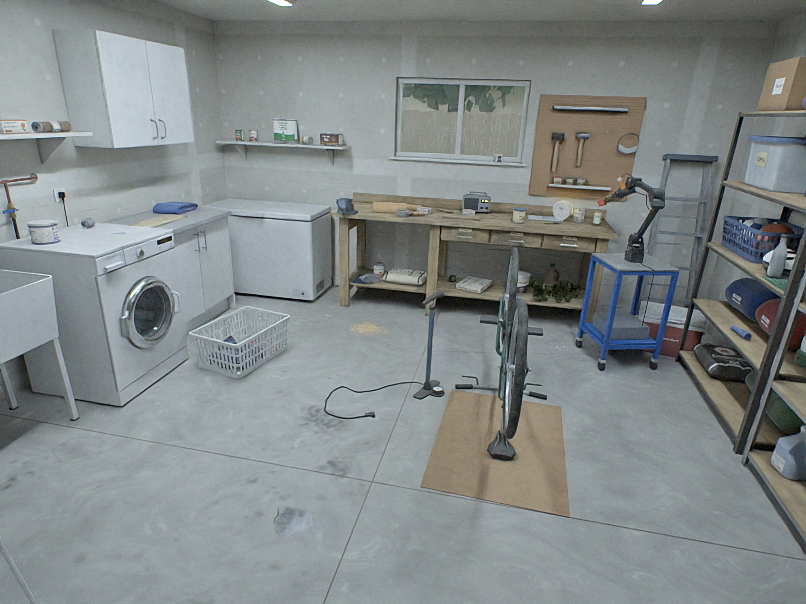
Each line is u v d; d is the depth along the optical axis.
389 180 4.925
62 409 3.053
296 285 4.798
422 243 5.070
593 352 4.060
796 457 2.506
